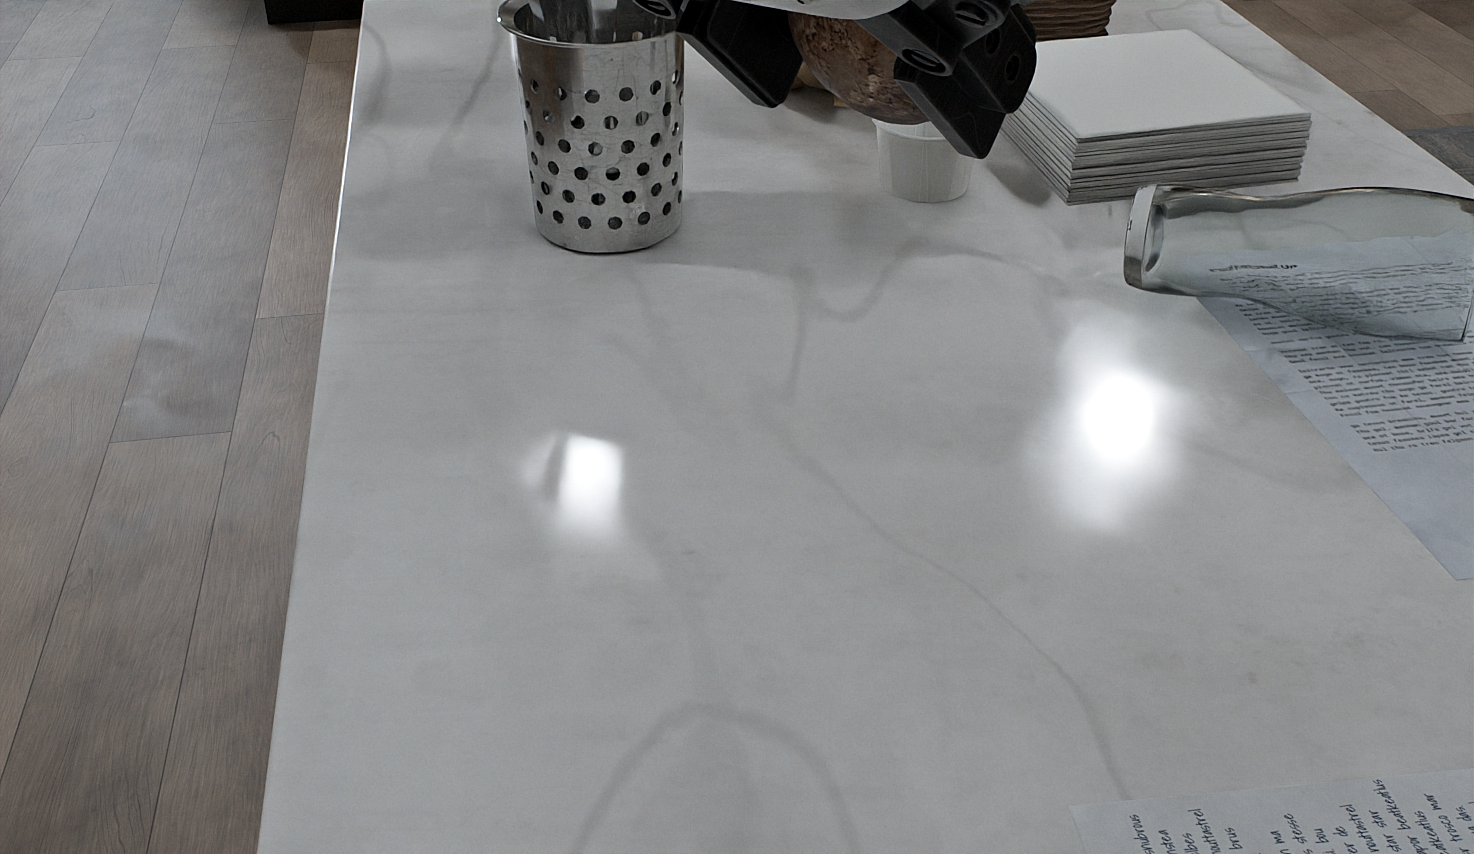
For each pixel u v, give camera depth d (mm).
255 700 1748
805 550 643
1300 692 572
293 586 623
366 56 1147
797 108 1061
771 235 894
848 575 629
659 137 865
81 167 3004
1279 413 733
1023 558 639
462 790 530
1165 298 830
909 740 550
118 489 2094
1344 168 976
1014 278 849
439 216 915
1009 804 525
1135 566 635
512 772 537
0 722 1718
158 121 3203
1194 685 575
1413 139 3135
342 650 590
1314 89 1093
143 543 1993
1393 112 3258
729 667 582
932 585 624
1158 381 758
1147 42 1043
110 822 1595
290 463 2148
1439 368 768
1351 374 763
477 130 1026
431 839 511
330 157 3047
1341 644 594
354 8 3740
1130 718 560
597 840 511
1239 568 634
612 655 588
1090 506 670
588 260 867
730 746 548
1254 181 953
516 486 682
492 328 801
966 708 564
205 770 1657
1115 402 741
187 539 2001
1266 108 942
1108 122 923
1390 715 561
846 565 635
